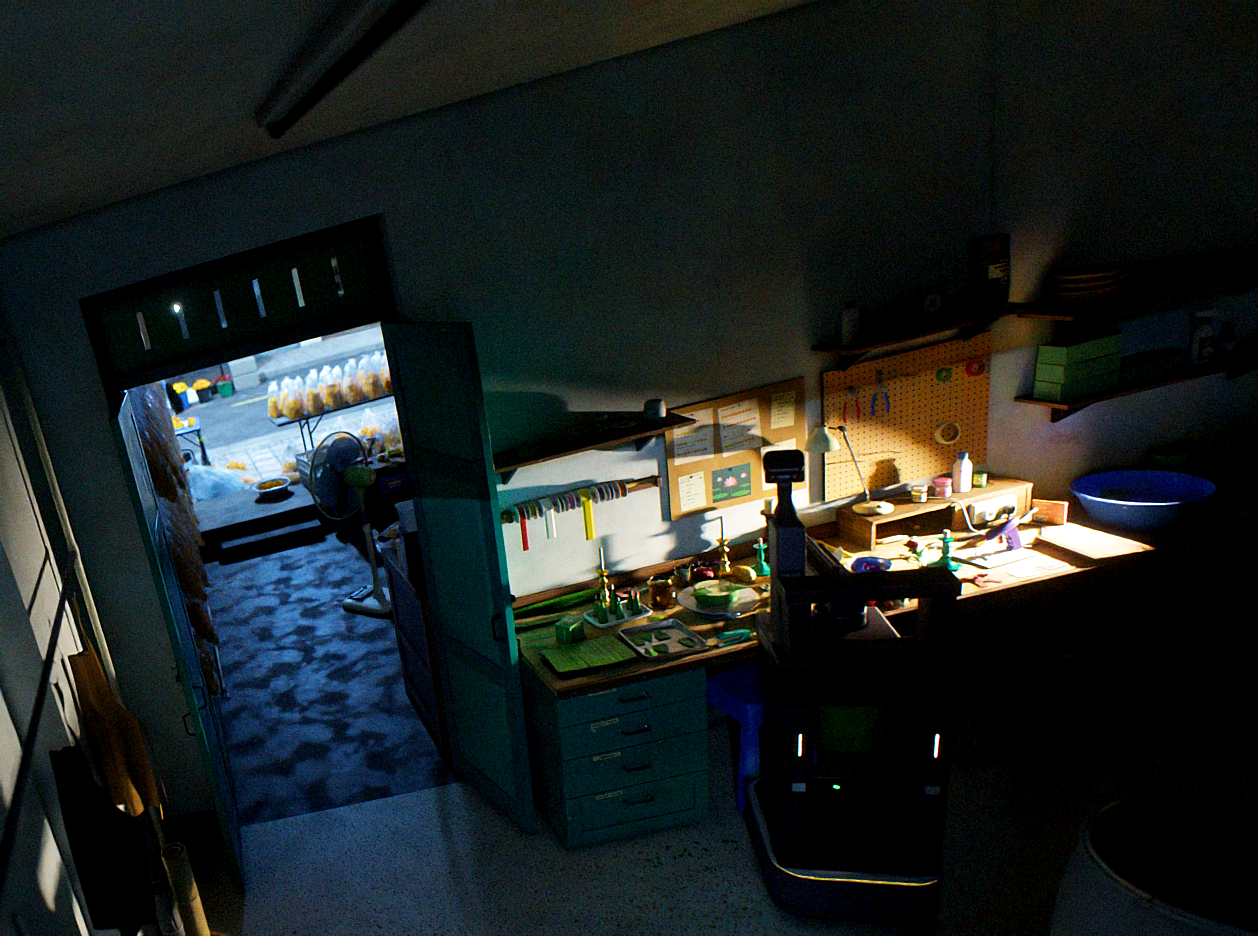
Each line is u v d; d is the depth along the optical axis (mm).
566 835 3259
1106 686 2791
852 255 2993
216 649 6021
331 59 1283
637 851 3189
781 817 2603
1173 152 2730
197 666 3825
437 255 3190
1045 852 2568
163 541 3648
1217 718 2785
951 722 2238
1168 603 2855
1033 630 2753
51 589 3066
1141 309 2913
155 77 1233
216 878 3847
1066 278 2806
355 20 1051
